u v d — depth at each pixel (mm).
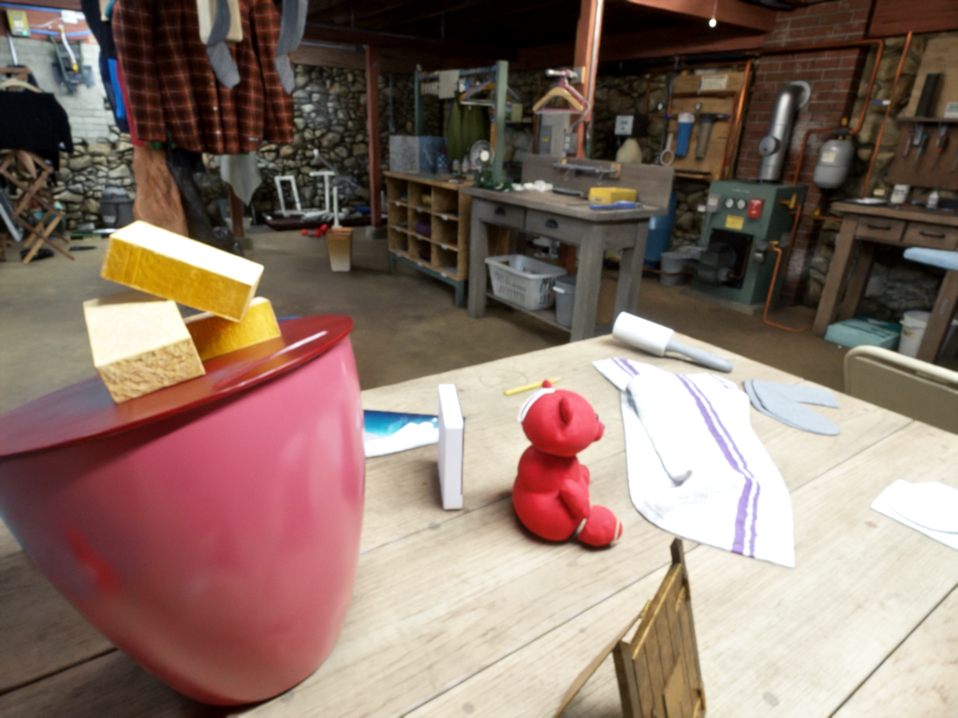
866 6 3589
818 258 4187
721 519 611
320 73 7049
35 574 508
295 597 362
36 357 2943
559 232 2929
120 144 6140
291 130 2686
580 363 1016
